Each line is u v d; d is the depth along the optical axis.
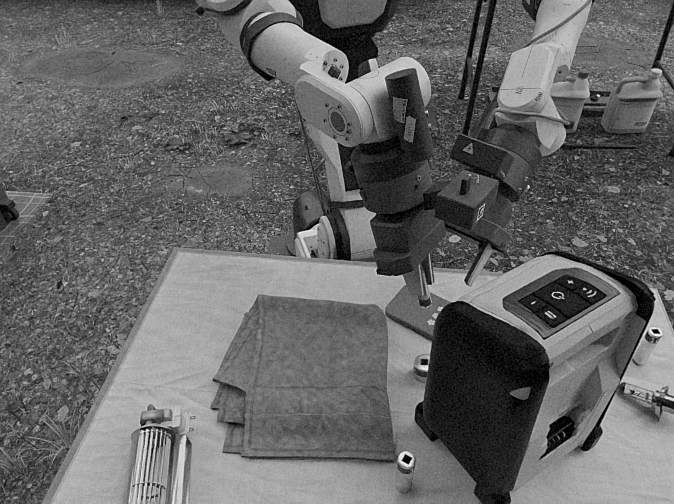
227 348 0.810
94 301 1.923
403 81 0.568
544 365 0.460
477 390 0.529
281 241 1.879
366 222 1.209
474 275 0.746
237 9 0.707
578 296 0.516
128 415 0.732
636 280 0.518
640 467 0.665
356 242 1.208
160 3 4.158
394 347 0.805
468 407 0.558
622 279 0.553
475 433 0.567
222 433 0.710
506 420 0.512
